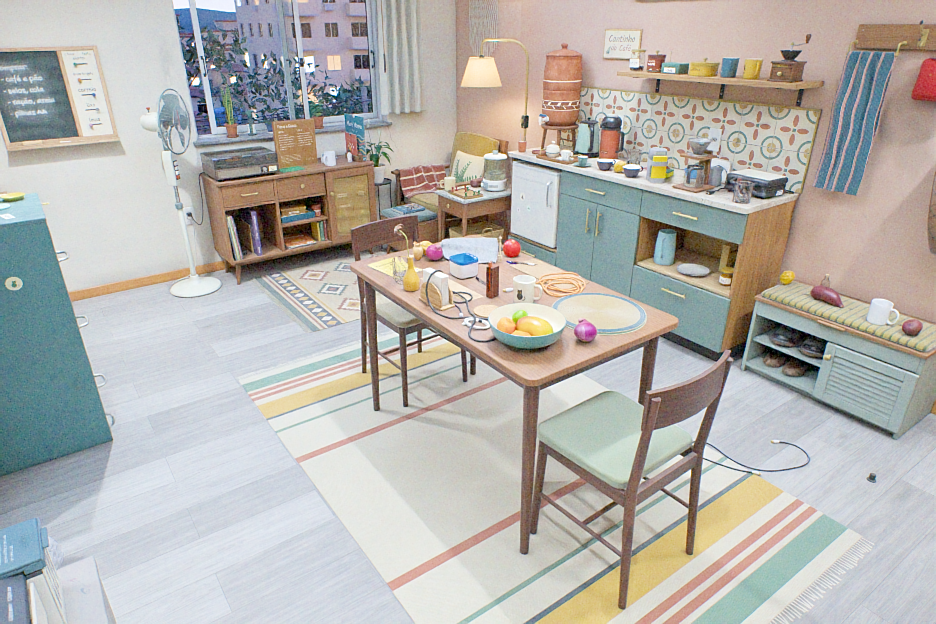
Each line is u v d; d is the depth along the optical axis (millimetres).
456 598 1986
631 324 2079
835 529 2244
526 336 1847
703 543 2188
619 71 3573
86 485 2490
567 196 3879
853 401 2821
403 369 2891
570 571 2080
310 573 2085
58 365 2519
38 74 3624
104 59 3790
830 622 1902
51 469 2582
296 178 4329
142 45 3878
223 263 4650
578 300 2258
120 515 2337
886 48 2678
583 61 4088
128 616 1938
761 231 3069
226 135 4387
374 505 2371
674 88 3589
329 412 2940
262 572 2090
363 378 3219
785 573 2067
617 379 3201
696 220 3162
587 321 1969
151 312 3983
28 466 2589
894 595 1990
